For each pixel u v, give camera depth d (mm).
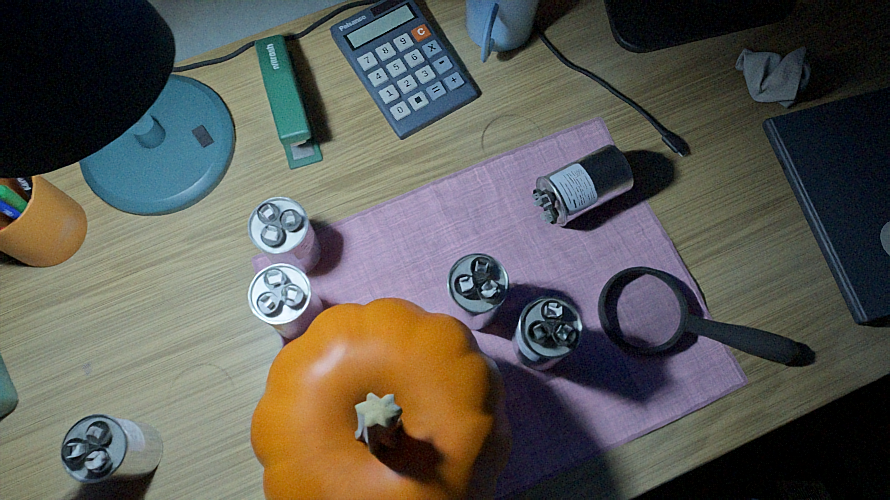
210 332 665
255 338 663
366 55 736
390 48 739
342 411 509
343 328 528
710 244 691
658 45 749
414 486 490
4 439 634
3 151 323
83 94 322
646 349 642
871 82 747
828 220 675
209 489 621
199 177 692
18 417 640
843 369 653
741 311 670
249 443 633
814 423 928
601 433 634
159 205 686
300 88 737
